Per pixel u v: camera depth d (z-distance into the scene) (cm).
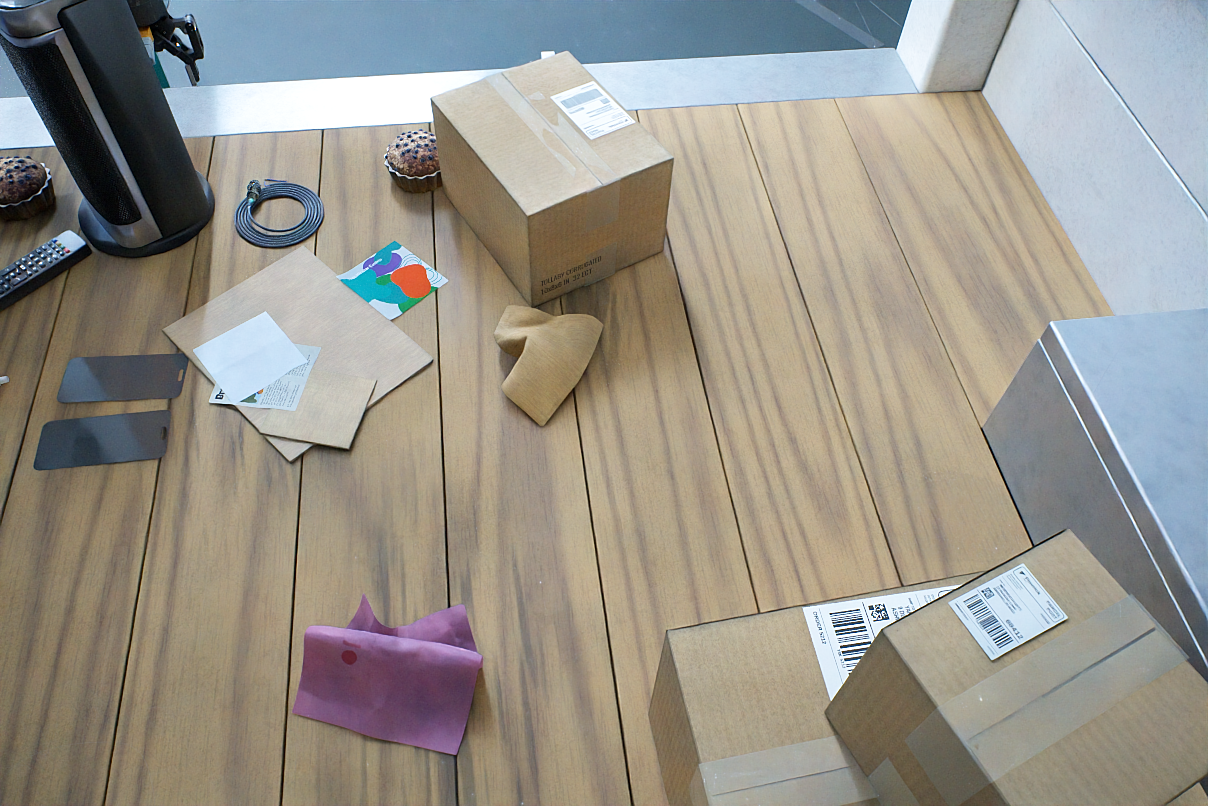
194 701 92.0
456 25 255.8
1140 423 90.2
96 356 116.8
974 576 78.6
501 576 100.8
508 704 92.7
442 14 258.7
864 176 140.5
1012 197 138.7
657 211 122.5
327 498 105.8
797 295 125.9
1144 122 116.4
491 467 108.8
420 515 104.9
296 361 116.2
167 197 122.1
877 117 148.9
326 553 101.8
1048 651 57.6
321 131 143.3
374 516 104.6
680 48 252.2
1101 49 123.1
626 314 123.1
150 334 119.0
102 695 92.1
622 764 89.7
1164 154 113.5
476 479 107.8
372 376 115.5
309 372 115.1
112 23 103.5
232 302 121.9
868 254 130.9
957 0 140.0
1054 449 99.0
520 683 94.0
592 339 117.3
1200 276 109.5
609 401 114.8
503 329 118.3
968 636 58.2
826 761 69.4
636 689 94.0
